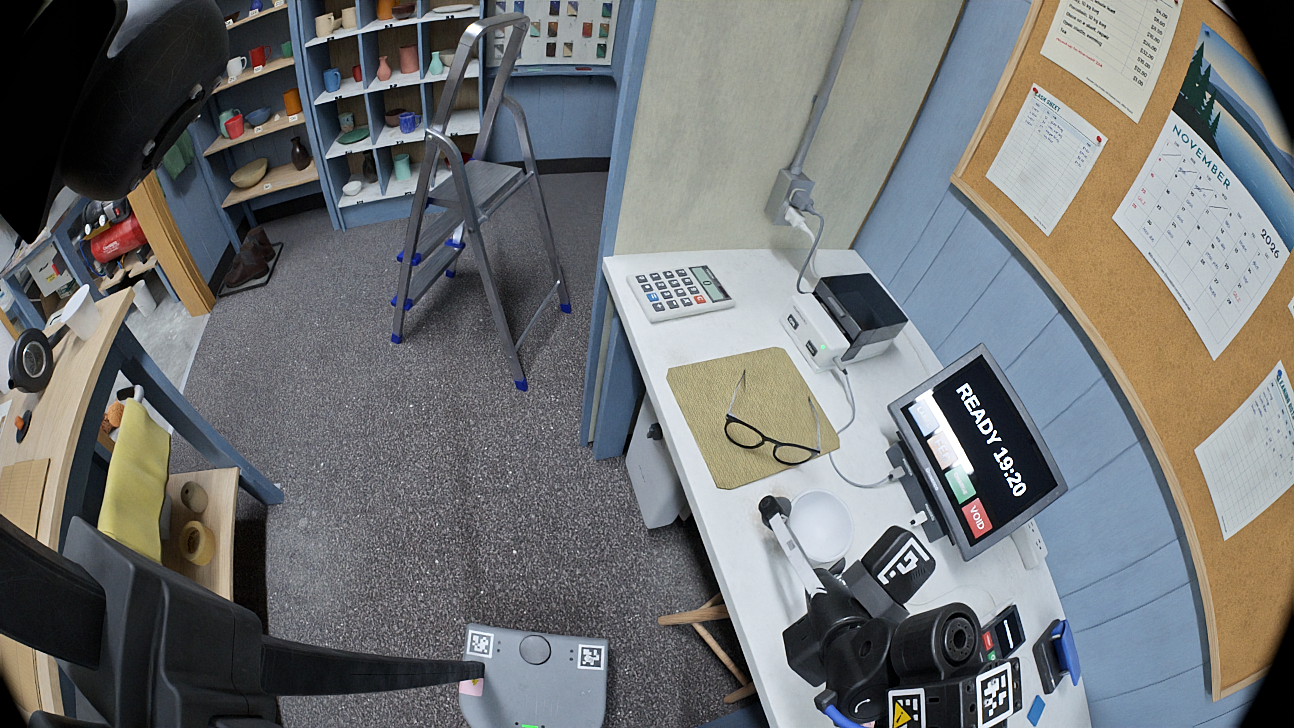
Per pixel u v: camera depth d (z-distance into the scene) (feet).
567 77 6.316
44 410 0.776
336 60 4.547
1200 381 0.751
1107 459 1.370
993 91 1.629
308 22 3.379
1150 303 1.024
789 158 2.355
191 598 0.329
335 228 6.125
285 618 2.865
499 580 3.620
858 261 3.120
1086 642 1.284
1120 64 0.722
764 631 1.476
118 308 1.306
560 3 5.119
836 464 1.981
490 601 3.487
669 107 1.926
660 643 3.486
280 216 6.218
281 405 4.174
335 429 4.166
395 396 4.553
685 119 2.004
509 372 4.992
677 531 4.171
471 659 2.735
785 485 1.879
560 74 5.968
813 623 0.935
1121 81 0.770
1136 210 0.986
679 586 3.837
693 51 1.690
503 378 4.931
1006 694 0.390
